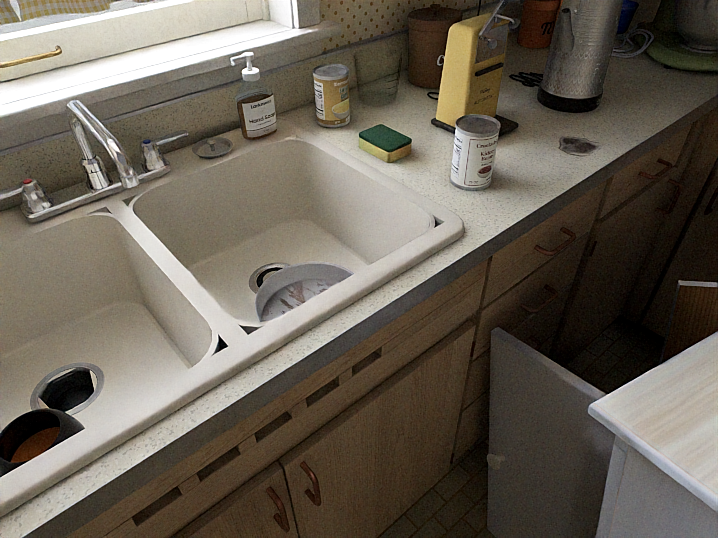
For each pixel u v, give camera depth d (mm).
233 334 673
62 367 877
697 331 1149
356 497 1050
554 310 1322
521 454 1113
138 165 971
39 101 862
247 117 1035
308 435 837
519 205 903
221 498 761
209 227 1056
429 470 1274
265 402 649
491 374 1097
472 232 847
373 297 737
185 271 768
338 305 713
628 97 1232
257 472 791
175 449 581
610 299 1610
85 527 574
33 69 946
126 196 924
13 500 516
